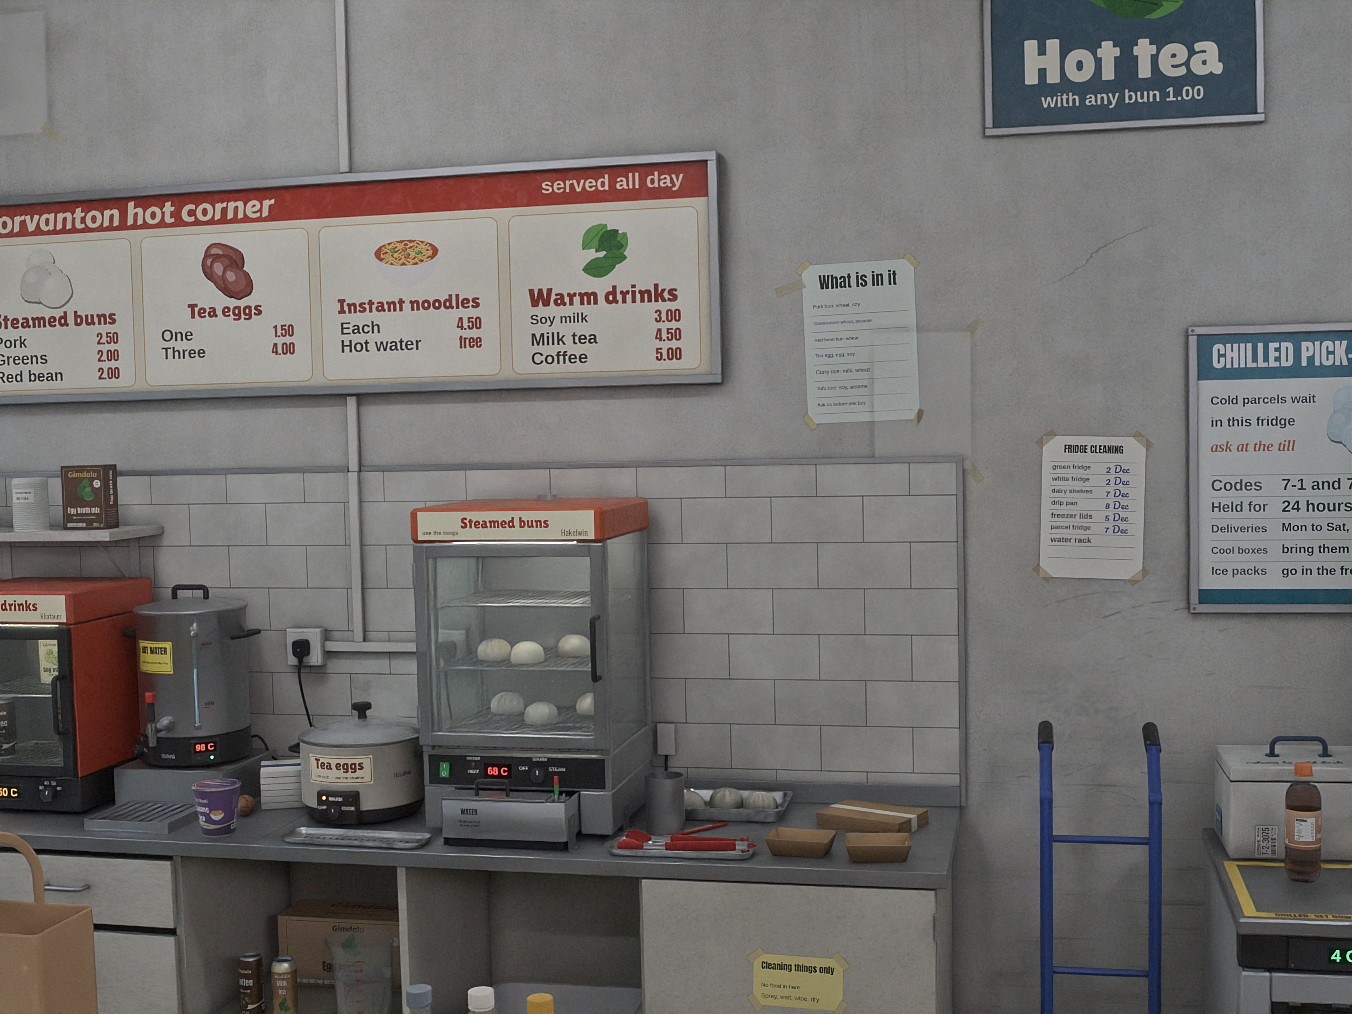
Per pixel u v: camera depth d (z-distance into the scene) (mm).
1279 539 3233
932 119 3342
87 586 3552
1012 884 3402
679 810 3236
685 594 3515
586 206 3499
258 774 3631
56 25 3775
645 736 3456
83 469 3668
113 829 3341
